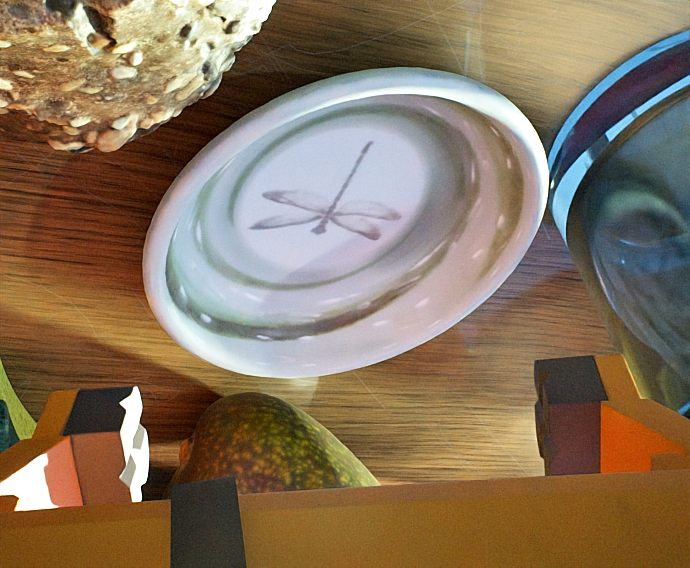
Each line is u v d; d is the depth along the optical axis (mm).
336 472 337
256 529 164
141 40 218
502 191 304
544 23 290
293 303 320
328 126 281
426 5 276
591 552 155
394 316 327
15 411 323
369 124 285
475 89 266
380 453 406
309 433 341
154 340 333
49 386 334
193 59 229
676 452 189
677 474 169
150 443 366
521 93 304
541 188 295
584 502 164
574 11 290
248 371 314
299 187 293
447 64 290
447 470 426
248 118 256
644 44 304
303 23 270
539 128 315
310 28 271
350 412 384
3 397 304
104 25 211
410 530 162
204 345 303
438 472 425
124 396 216
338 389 373
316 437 342
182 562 152
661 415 196
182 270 293
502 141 288
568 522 161
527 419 416
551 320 378
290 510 167
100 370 335
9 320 311
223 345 309
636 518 160
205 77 239
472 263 319
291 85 281
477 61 292
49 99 228
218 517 163
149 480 380
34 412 341
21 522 171
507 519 162
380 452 406
